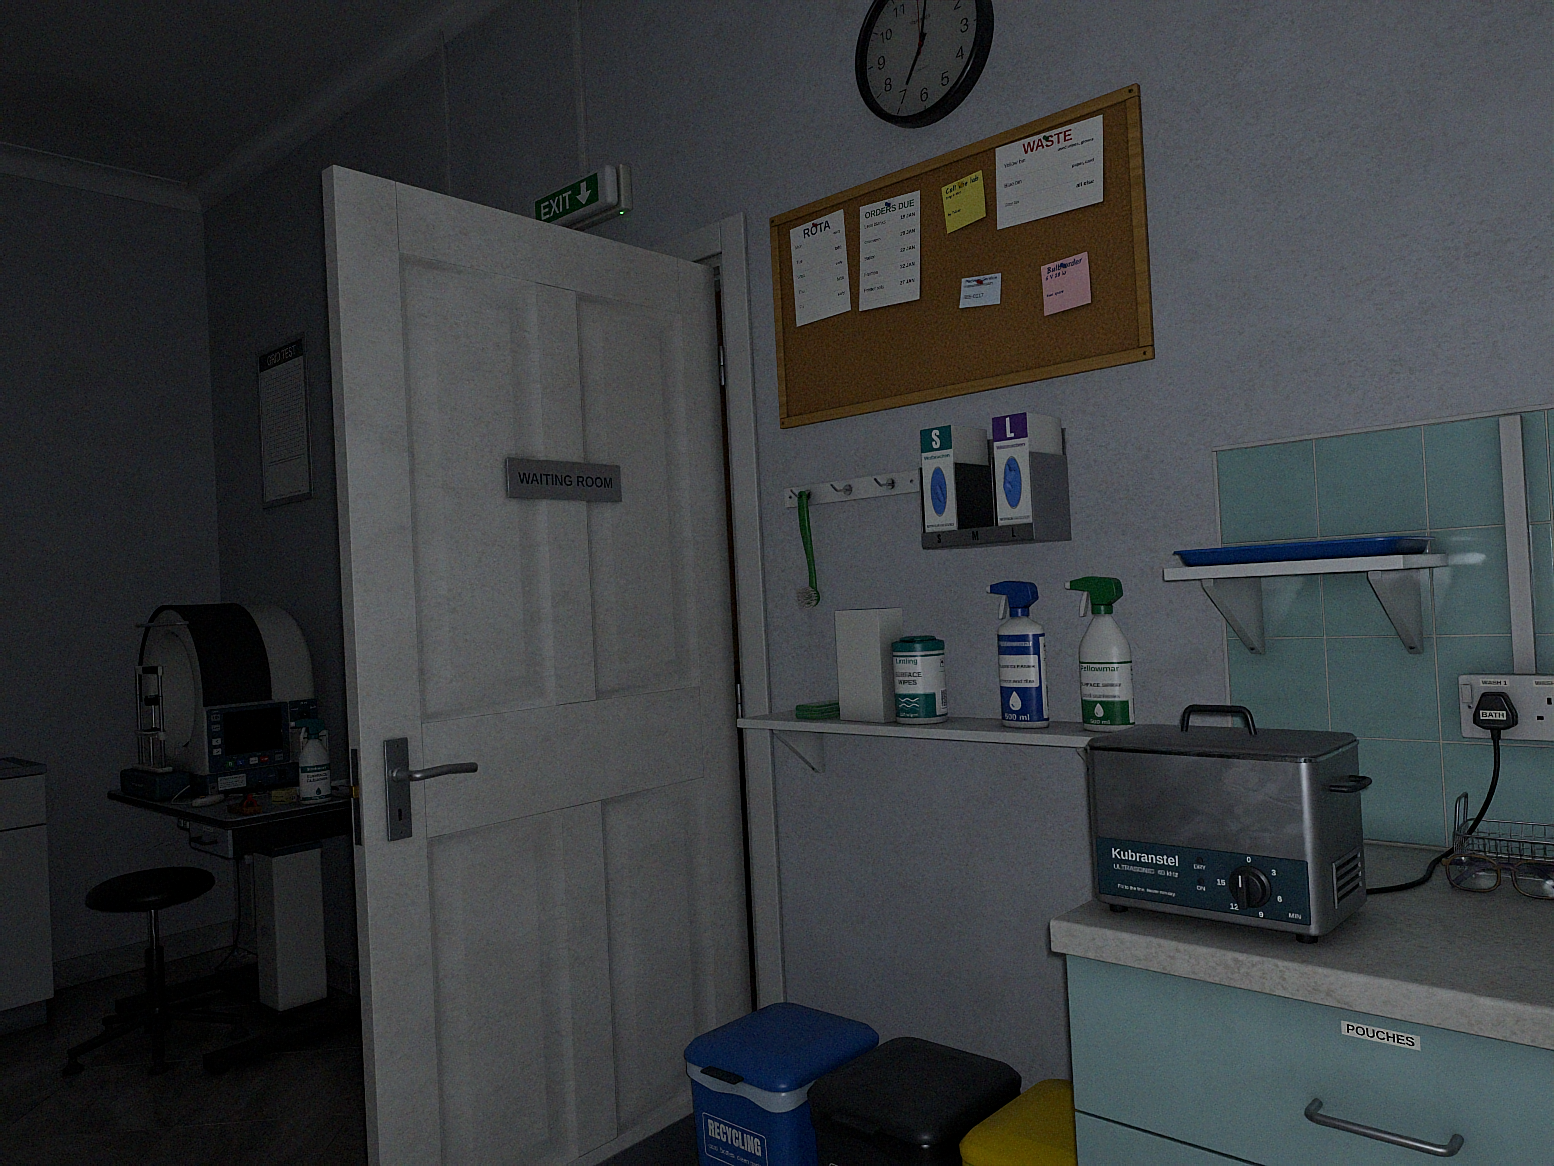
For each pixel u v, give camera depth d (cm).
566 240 224.3
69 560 417.3
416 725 194.0
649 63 270.7
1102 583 183.2
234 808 325.7
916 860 223.0
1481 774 155.9
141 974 420.2
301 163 397.0
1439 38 157.9
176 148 413.6
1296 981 116.4
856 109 228.3
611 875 226.7
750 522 249.5
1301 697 171.7
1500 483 153.4
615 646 229.5
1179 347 184.2
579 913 218.8
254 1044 329.8
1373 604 164.5
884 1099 188.6
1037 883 204.7
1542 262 150.4
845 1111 189.3
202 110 384.2
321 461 392.7
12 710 402.0
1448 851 154.2
